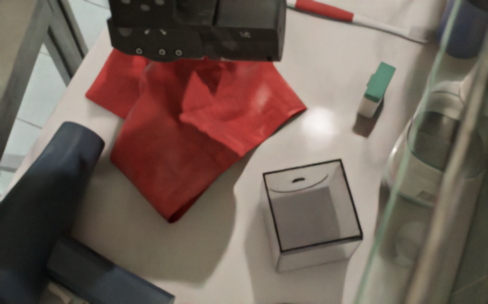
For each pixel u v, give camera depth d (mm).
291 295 596
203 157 591
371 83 636
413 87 689
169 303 548
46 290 595
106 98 672
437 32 706
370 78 647
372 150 658
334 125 669
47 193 566
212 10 440
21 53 694
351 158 654
